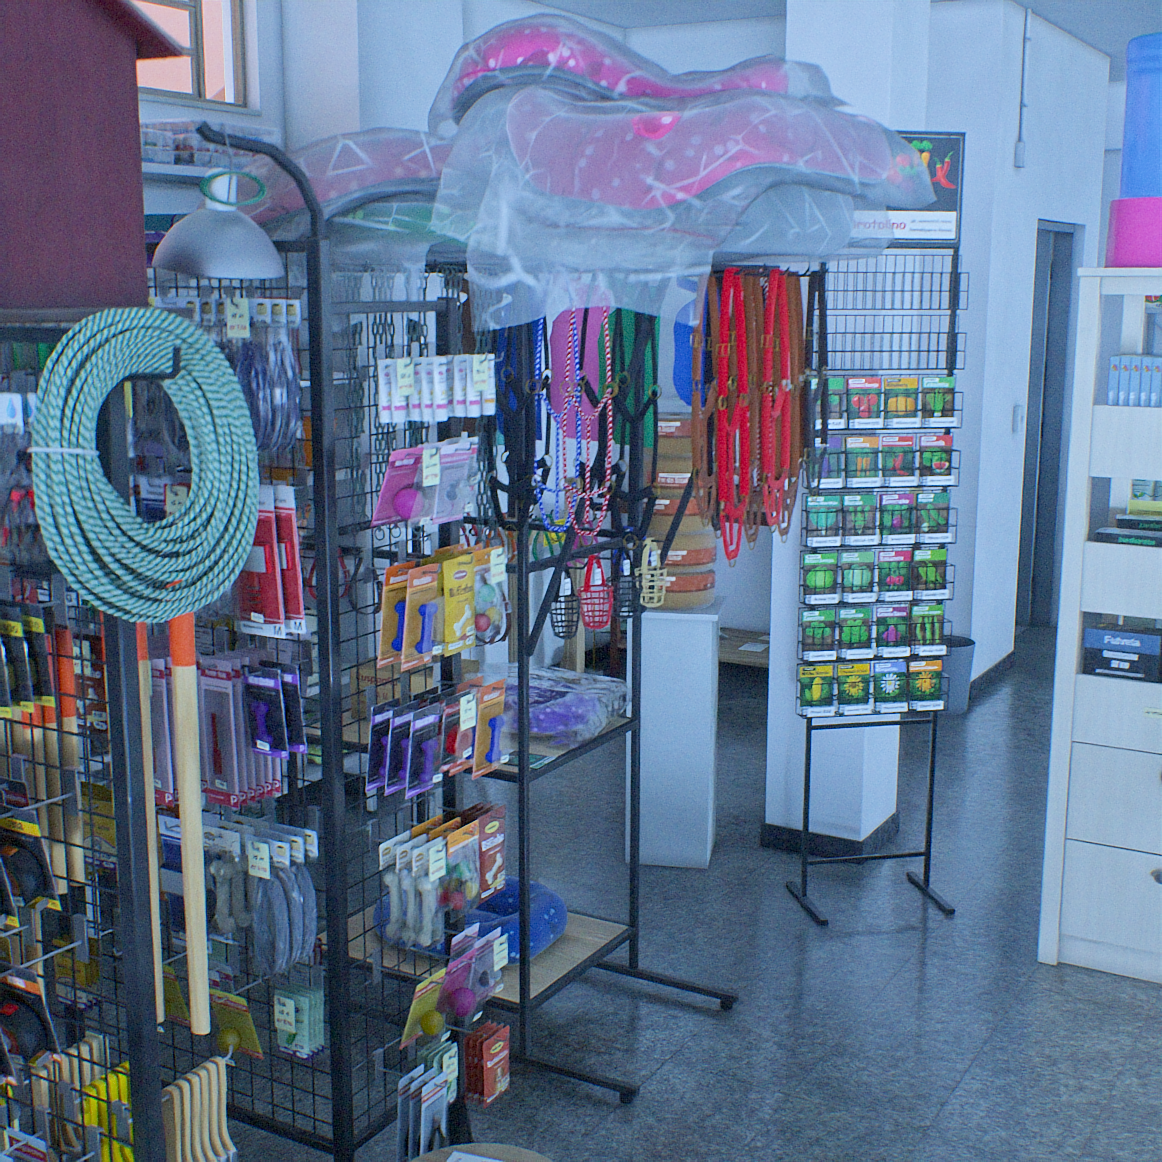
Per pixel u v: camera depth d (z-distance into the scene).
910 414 4.366
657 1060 3.667
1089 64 7.629
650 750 4.821
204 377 1.855
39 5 1.823
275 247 2.549
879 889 4.702
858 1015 3.895
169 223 4.498
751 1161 3.248
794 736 4.954
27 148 1.828
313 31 5.108
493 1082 2.988
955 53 6.415
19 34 1.803
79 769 1.964
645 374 3.853
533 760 3.580
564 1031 3.806
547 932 3.840
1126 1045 3.749
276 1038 3.764
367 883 4.731
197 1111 2.143
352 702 3.913
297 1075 3.590
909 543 4.403
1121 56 7.935
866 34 4.477
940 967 4.170
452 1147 2.443
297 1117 3.411
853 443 4.352
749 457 3.301
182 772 2.081
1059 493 8.165
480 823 2.881
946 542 4.426
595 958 3.850
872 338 4.614
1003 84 6.400
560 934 3.912
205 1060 3.657
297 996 2.710
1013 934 4.382
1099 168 8.027
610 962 4.099
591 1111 3.441
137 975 1.947
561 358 4.015
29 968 2.255
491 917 3.955
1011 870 4.858
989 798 5.533
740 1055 3.692
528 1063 3.598
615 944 3.937
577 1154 3.271
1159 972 4.076
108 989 4.019
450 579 2.708
